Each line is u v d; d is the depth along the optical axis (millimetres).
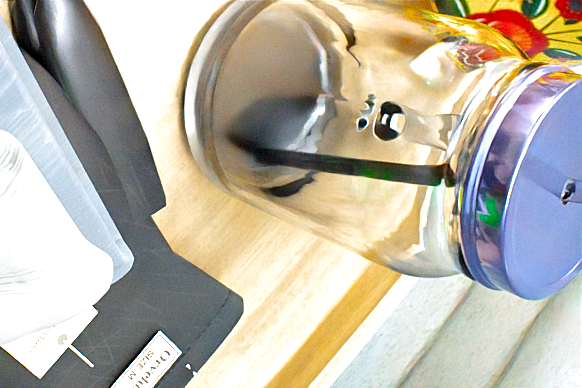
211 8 381
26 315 69
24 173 53
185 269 368
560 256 301
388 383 839
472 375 795
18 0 324
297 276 445
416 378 823
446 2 396
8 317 68
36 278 65
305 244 443
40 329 75
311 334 457
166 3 369
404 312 875
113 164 336
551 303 799
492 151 279
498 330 809
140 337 361
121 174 338
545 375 755
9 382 332
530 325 803
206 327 378
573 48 388
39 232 60
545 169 282
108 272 72
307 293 452
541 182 282
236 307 386
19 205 55
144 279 356
